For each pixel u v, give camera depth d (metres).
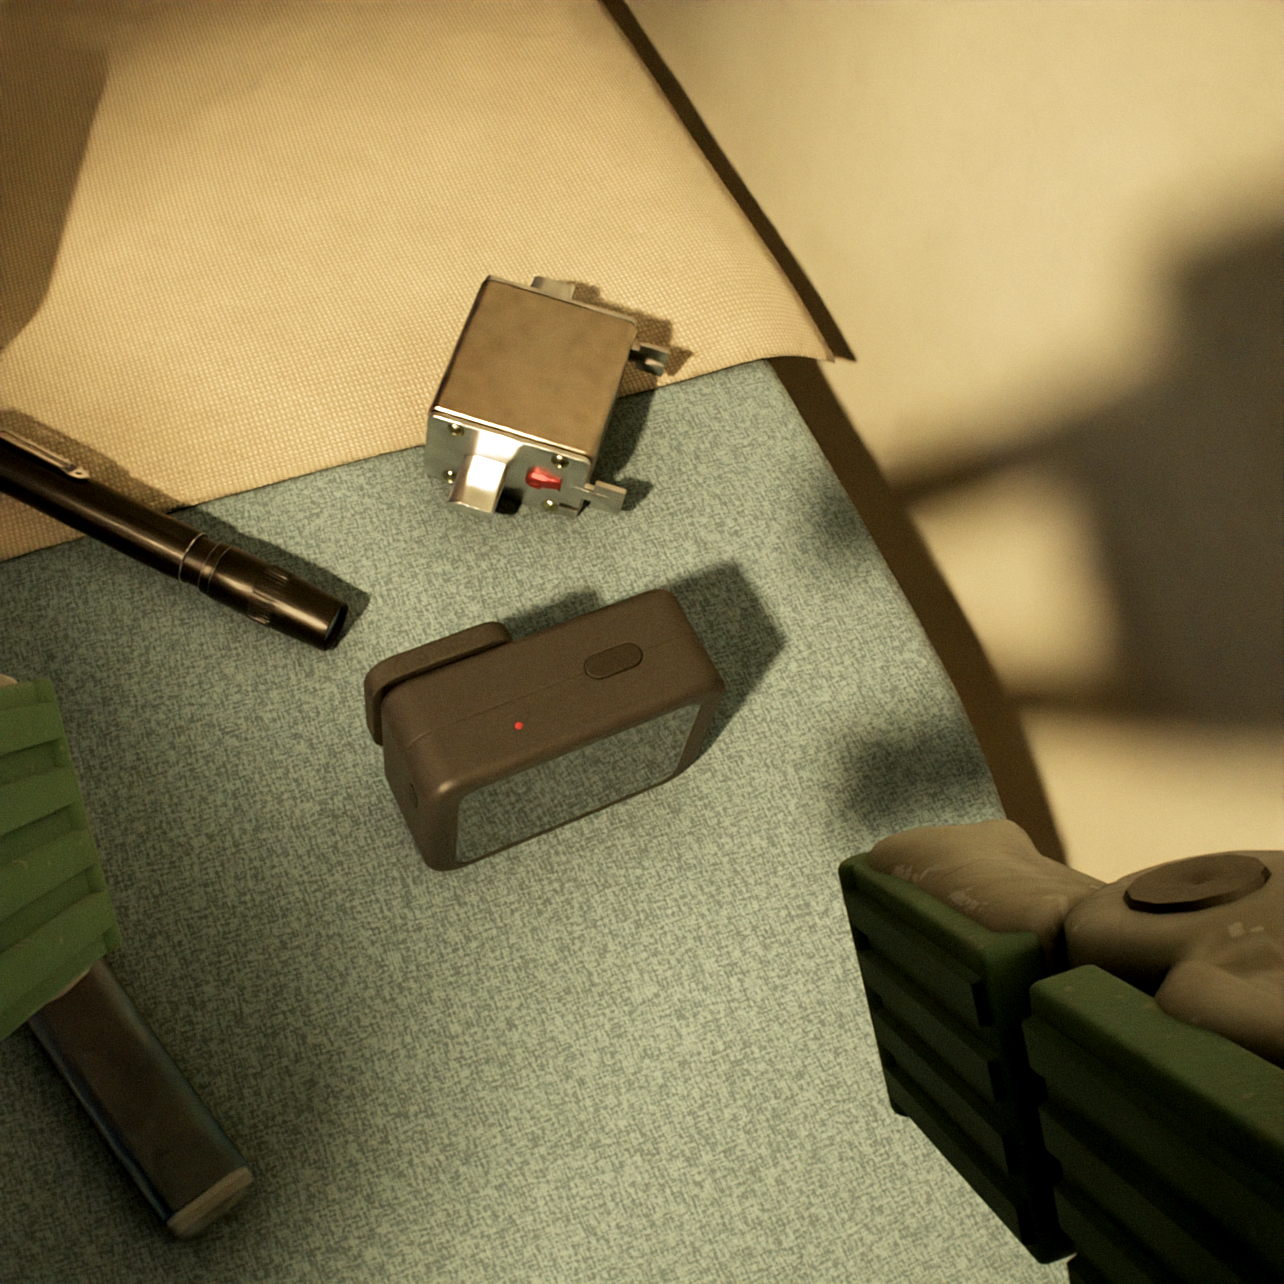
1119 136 0.326
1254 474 0.319
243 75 0.454
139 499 0.365
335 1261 0.280
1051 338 0.377
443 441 0.366
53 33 0.456
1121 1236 0.060
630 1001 0.319
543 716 0.295
